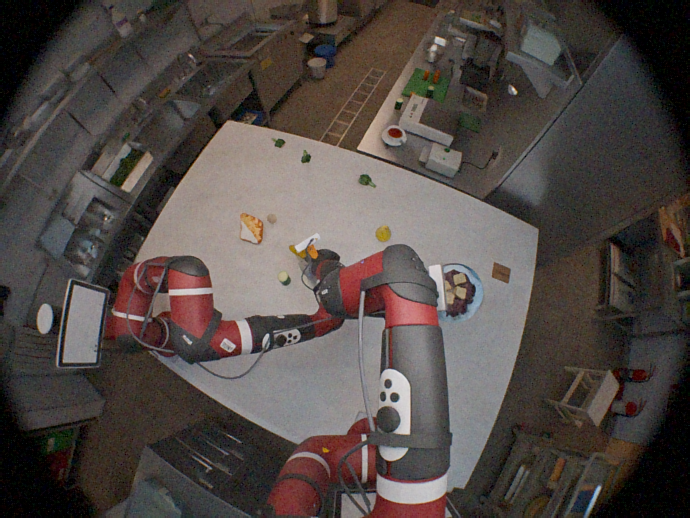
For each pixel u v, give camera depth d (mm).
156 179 2069
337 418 879
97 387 1680
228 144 1298
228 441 1369
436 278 477
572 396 1579
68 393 1331
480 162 1308
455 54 1696
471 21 1296
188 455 1014
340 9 2786
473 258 1062
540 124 726
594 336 1730
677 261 1034
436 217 1126
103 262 1202
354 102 2595
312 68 2589
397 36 3158
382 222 1123
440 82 1516
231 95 1744
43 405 1005
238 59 1714
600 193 763
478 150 1337
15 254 934
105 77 1122
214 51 1788
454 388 898
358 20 2909
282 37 1913
